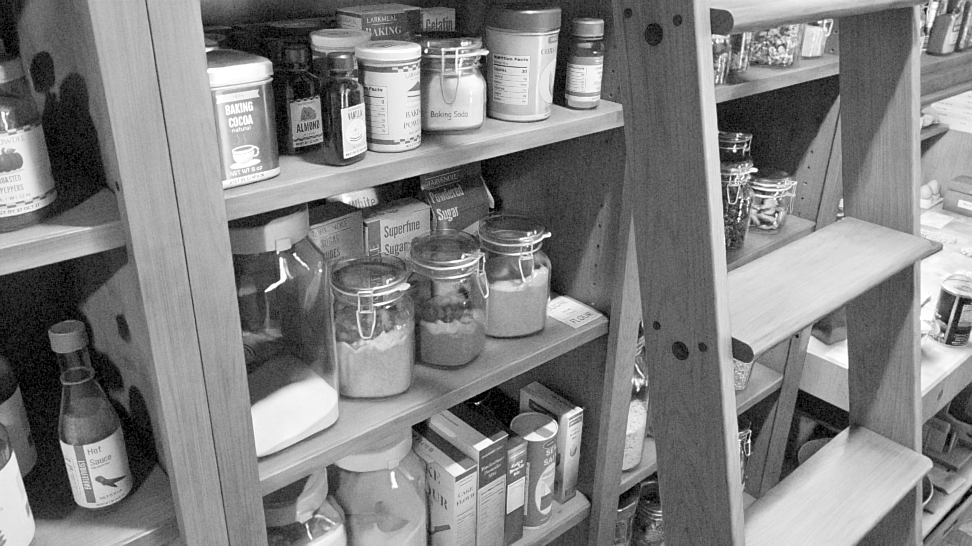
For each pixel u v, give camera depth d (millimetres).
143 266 641
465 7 1223
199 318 690
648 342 744
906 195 913
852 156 947
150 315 659
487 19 917
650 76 662
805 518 875
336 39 842
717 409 703
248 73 688
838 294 777
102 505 769
